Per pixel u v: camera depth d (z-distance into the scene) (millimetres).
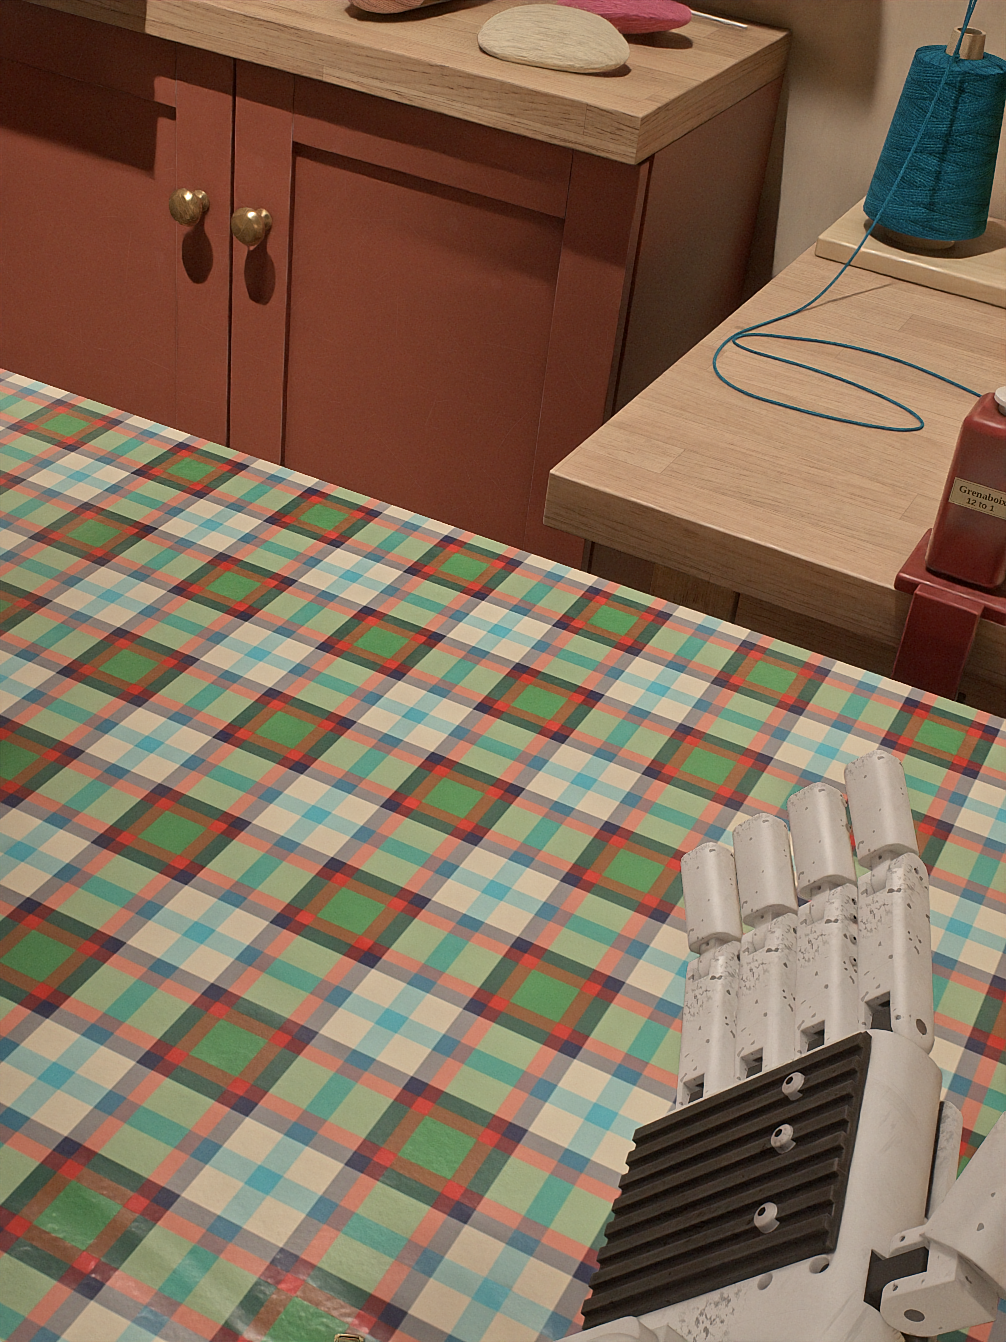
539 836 835
